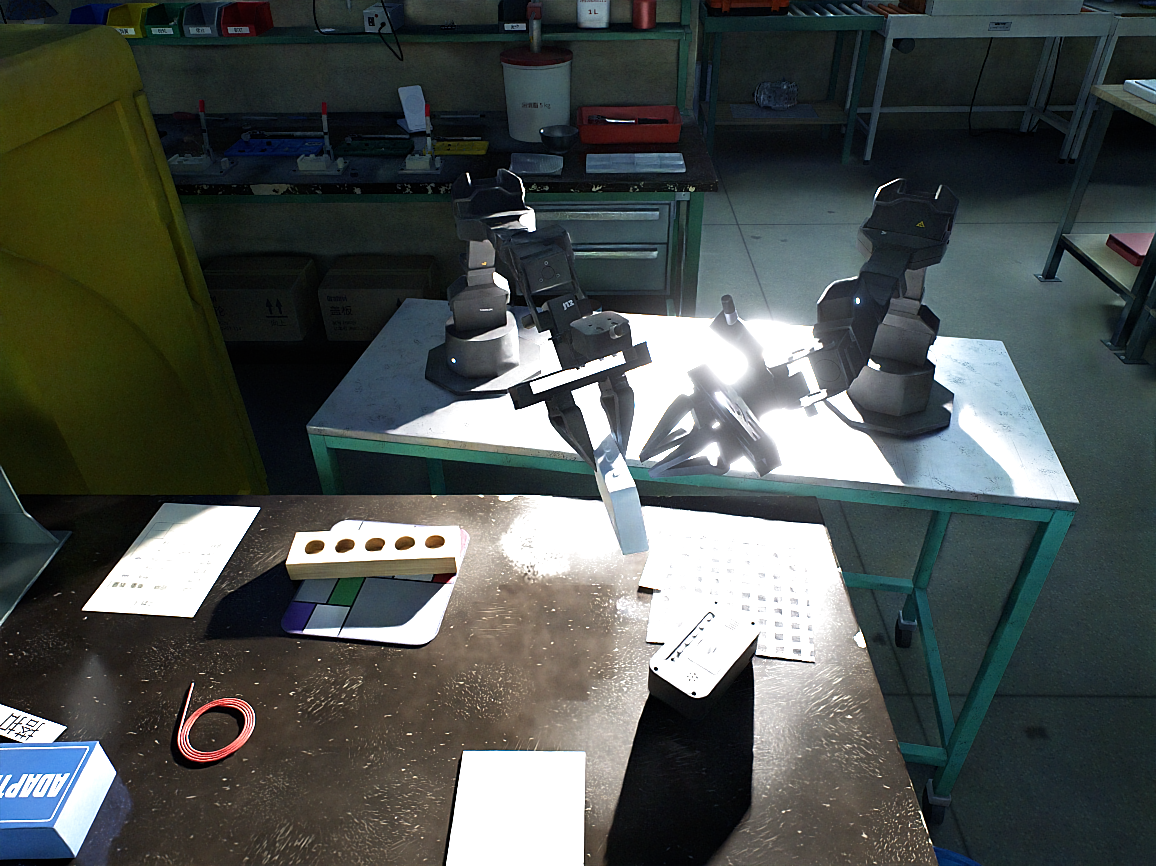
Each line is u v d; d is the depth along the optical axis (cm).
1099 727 178.9
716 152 517.7
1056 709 182.8
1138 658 193.8
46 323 157.2
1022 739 176.8
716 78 467.7
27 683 95.3
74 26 163.4
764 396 80.1
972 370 143.0
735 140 538.1
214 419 213.5
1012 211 428.2
